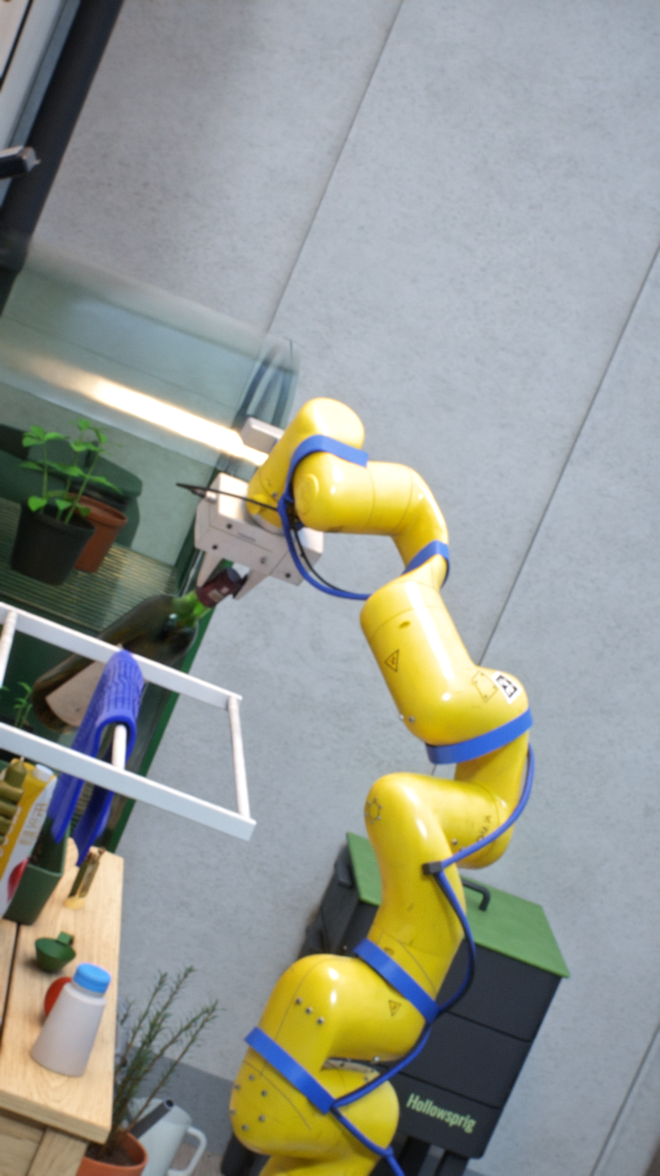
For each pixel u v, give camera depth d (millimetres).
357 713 5299
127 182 5082
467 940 2768
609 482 5235
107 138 5065
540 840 5366
